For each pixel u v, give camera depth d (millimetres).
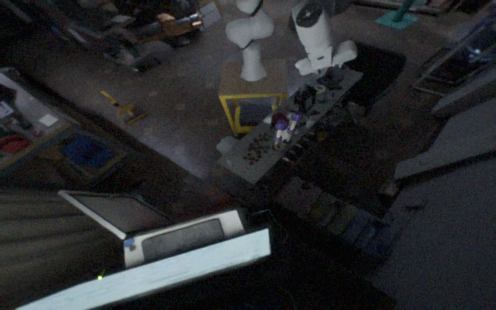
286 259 159
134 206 889
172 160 1787
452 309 587
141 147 1903
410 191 1244
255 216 906
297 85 2086
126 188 1695
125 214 743
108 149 1559
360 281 734
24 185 1029
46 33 3416
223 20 2950
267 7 2996
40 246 707
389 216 1223
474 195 830
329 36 498
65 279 682
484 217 722
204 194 989
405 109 1778
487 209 736
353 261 1171
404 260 870
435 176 1151
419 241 882
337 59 609
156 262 436
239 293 171
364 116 1790
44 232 815
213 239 511
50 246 737
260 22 799
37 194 1135
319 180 1536
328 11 473
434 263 744
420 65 2030
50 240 746
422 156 1318
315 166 1599
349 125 1705
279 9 2925
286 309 725
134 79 2464
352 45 555
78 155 1603
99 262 850
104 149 1466
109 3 3765
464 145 1073
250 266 161
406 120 1719
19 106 1145
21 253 648
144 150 1881
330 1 452
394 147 1604
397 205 1243
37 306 288
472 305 555
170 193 1624
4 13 3532
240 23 814
